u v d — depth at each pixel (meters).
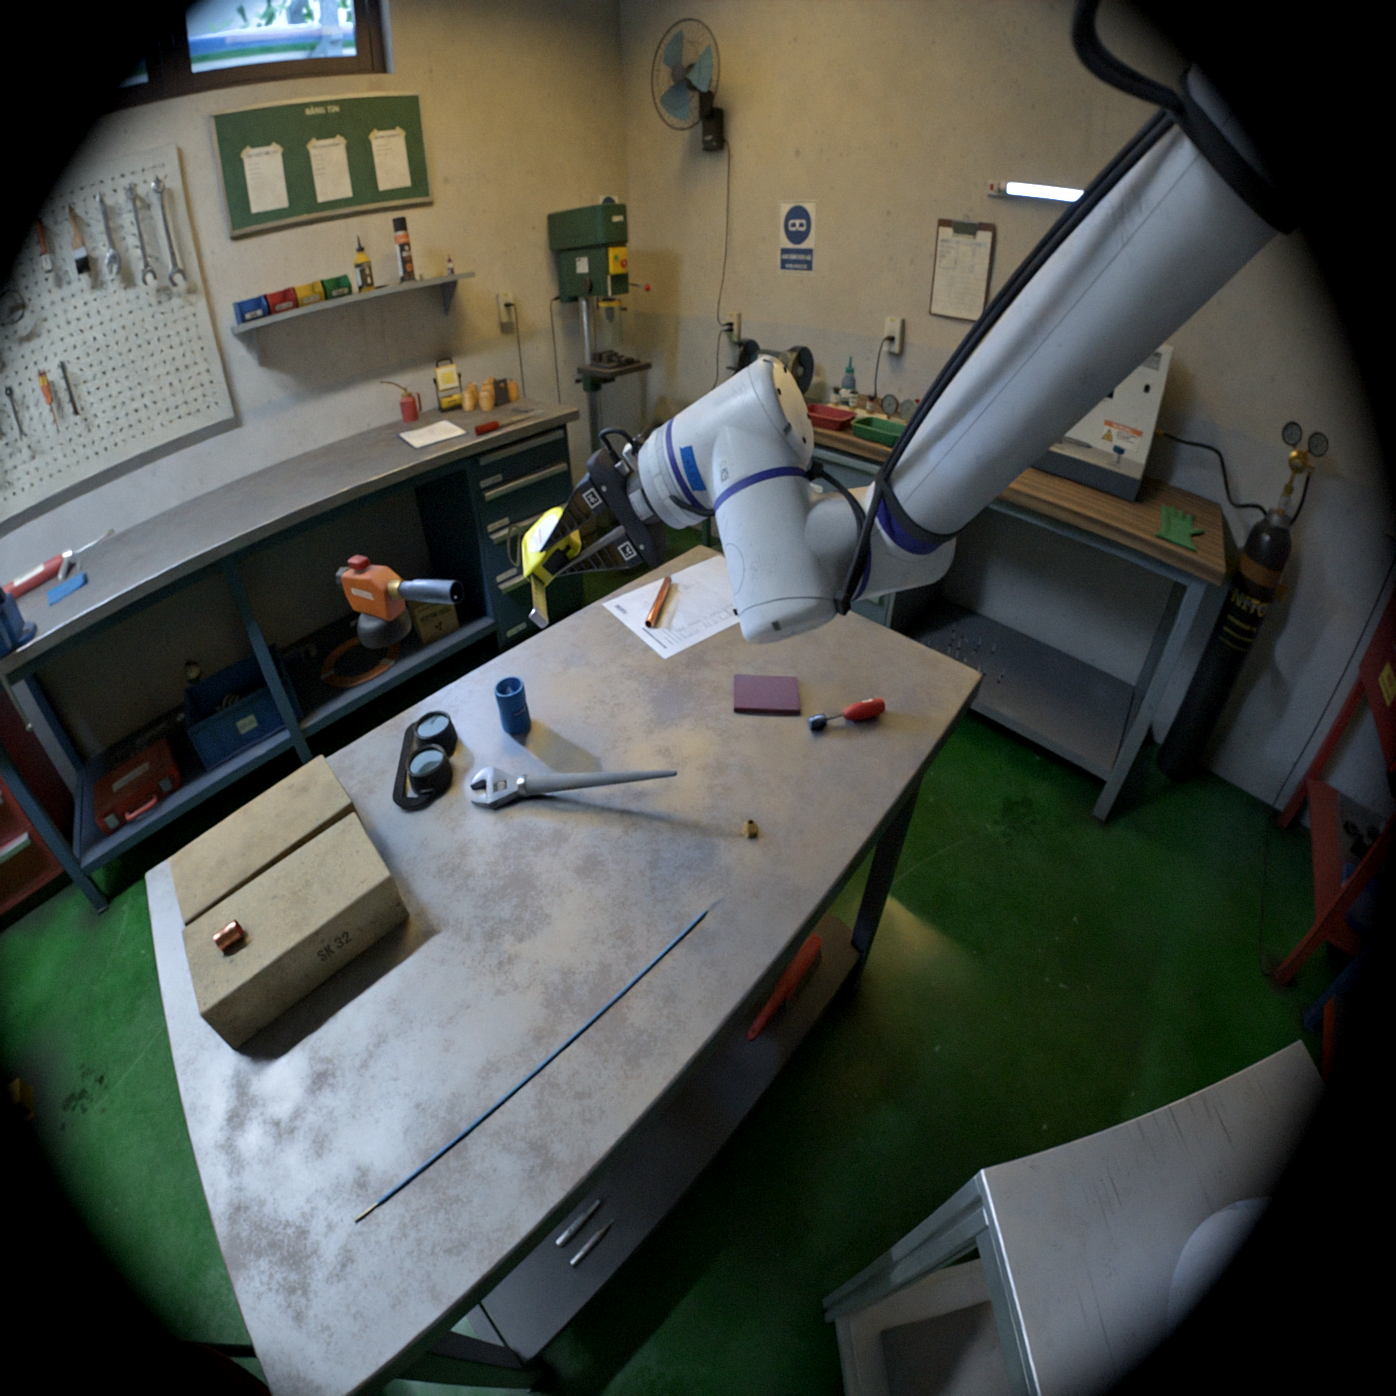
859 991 1.388
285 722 1.891
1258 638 1.553
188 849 0.582
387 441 2.166
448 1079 0.474
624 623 1.035
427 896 0.623
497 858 0.662
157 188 1.406
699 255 2.704
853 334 2.317
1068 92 1.352
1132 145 0.209
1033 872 1.601
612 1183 0.949
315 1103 0.447
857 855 0.649
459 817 0.711
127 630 1.875
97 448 1.576
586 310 2.694
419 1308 0.335
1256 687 1.603
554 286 2.769
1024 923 1.479
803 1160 1.106
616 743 0.804
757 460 0.519
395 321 2.281
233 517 1.671
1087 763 1.690
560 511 0.776
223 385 1.849
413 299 2.299
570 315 2.901
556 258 2.648
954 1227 0.451
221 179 1.560
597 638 1.003
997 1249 0.364
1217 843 1.578
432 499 2.477
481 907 0.613
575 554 0.760
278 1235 0.359
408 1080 0.471
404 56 1.823
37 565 1.539
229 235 1.664
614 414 3.361
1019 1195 0.384
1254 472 1.404
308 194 1.809
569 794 0.736
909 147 1.810
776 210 2.313
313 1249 0.356
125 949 1.437
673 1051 0.494
